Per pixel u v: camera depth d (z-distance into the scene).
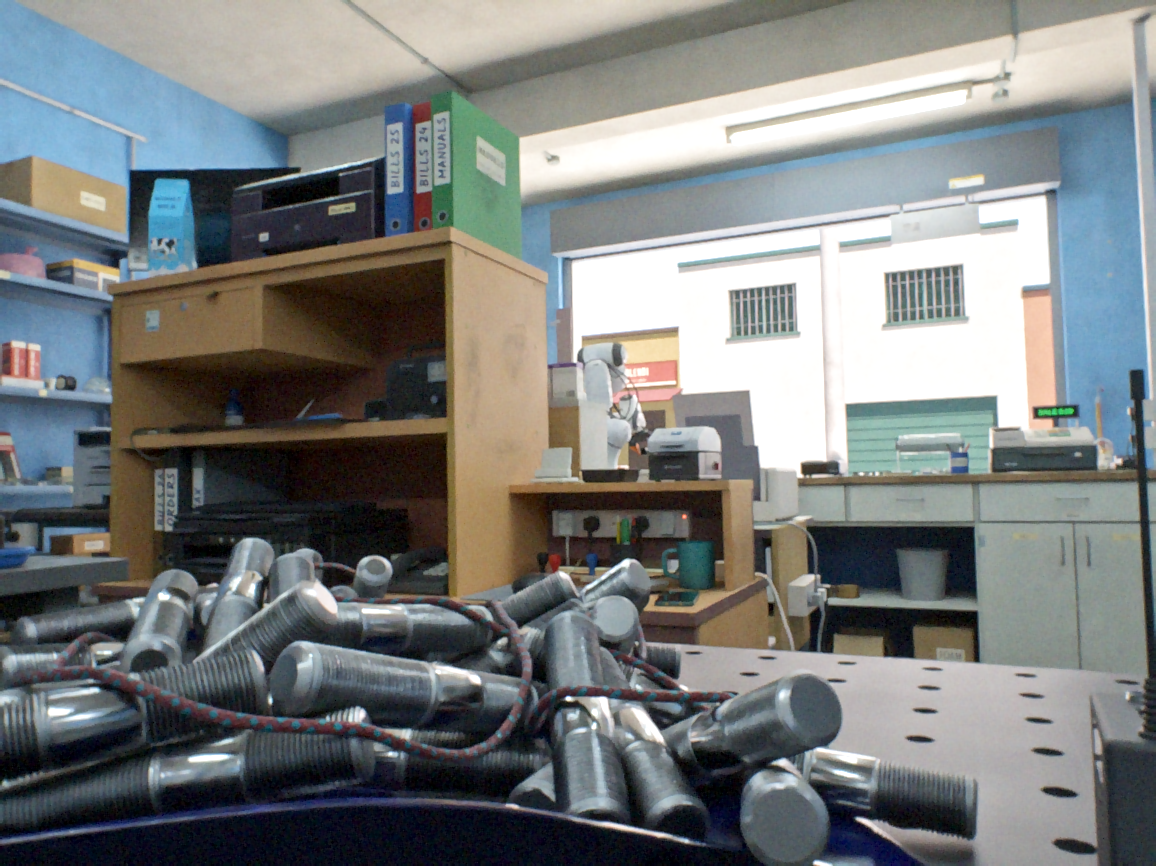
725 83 3.661
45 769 0.209
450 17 3.518
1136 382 0.185
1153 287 3.065
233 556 0.386
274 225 1.974
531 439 1.980
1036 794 0.311
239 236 2.019
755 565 1.997
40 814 0.213
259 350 1.942
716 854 0.209
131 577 2.103
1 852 0.182
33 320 3.359
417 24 3.566
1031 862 0.257
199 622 0.372
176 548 1.975
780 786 0.194
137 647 0.294
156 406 2.187
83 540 3.253
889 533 3.835
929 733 0.388
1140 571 3.027
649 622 1.448
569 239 5.647
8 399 3.236
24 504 3.299
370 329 2.257
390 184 1.849
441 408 1.843
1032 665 3.155
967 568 3.698
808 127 4.509
